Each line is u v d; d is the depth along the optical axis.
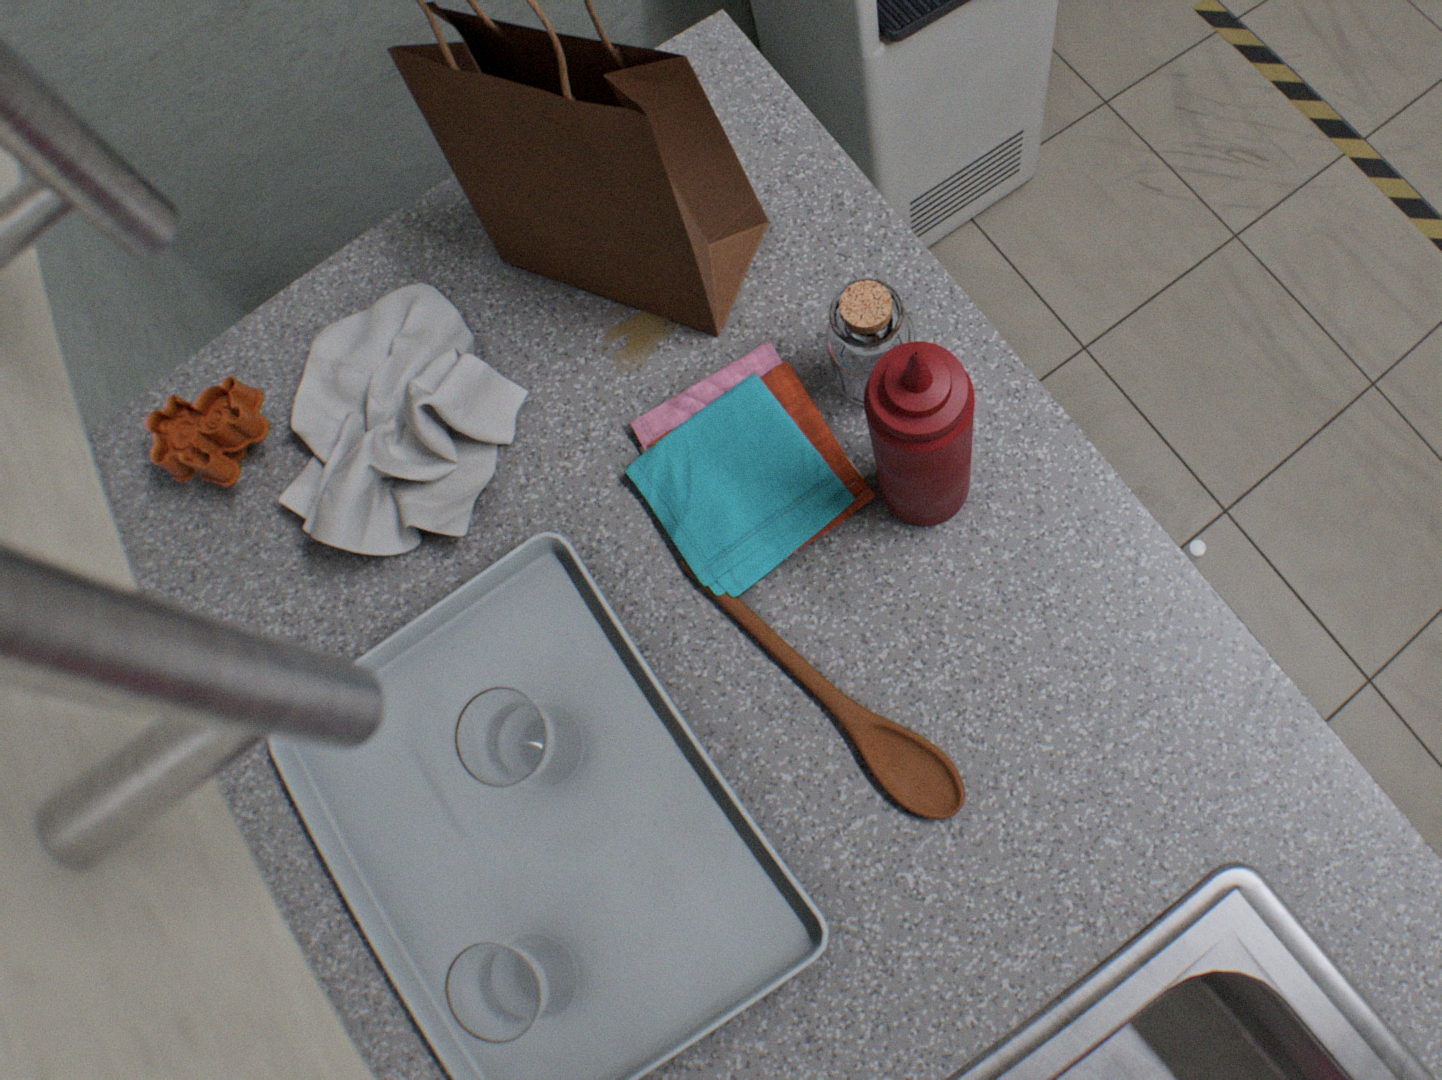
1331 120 1.896
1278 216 1.815
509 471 0.687
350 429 0.668
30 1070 0.075
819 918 0.558
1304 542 1.589
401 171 1.353
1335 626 1.537
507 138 0.595
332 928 0.563
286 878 0.573
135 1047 0.091
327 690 0.118
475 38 0.615
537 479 0.685
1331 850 0.595
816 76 1.433
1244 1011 0.665
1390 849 0.594
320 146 1.225
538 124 0.572
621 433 0.699
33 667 0.071
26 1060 0.075
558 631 0.643
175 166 1.086
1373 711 1.485
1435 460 1.641
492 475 0.682
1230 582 1.566
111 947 0.099
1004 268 1.771
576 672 0.633
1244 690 0.635
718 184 0.675
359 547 0.623
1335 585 1.562
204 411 0.650
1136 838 0.600
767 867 0.589
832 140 0.791
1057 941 0.576
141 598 0.088
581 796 0.602
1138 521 0.678
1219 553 1.584
